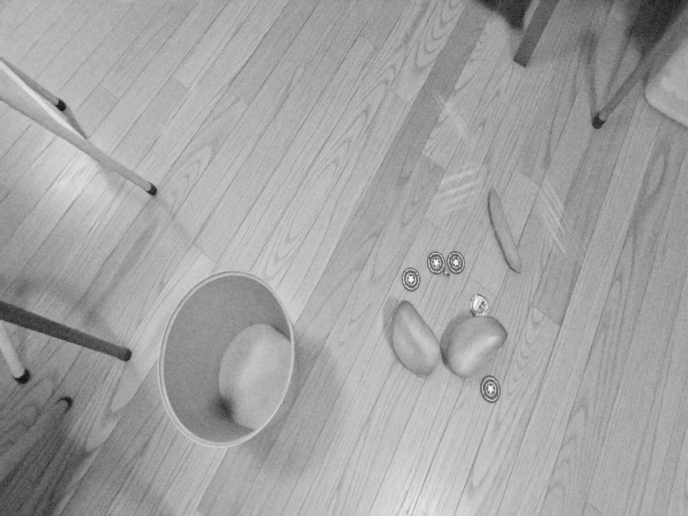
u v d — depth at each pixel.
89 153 0.812
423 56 1.183
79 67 1.142
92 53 1.157
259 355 0.923
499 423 0.898
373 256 1.002
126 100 1.114
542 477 0.869
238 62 1.160
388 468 0.866
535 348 0.948
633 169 1.092
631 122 1.136
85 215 1.014
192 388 0.756
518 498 0.856
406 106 1.132
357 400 0.904
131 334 0.933
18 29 1.174
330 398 0.904
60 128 0.734
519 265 0.978
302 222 1.024
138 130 1.088
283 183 1.054
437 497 0.852
